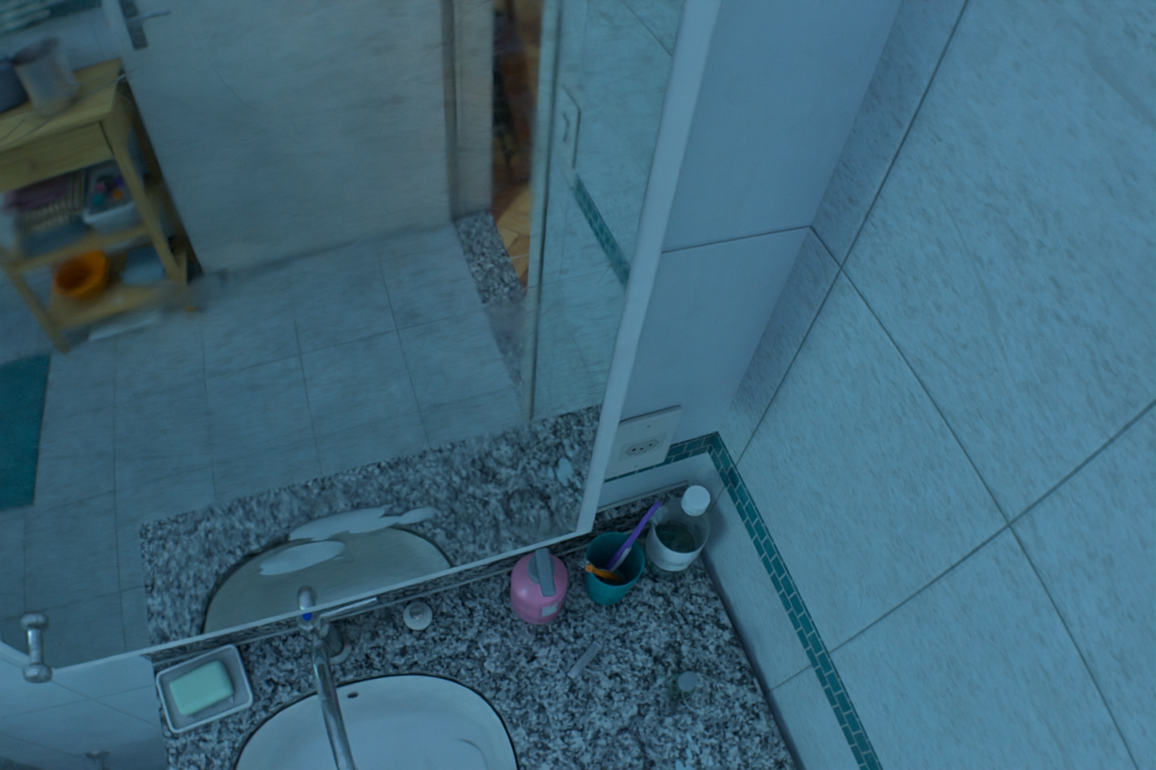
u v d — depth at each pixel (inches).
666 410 31.04
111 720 41.35
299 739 36.63
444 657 35.43
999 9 13.78
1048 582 16.87
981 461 18.66
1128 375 13.38
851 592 26.75
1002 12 13.74
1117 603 14.63
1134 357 13.12
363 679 36.04
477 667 35.32
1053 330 15.22
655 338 26.31
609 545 36.86
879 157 19.53
